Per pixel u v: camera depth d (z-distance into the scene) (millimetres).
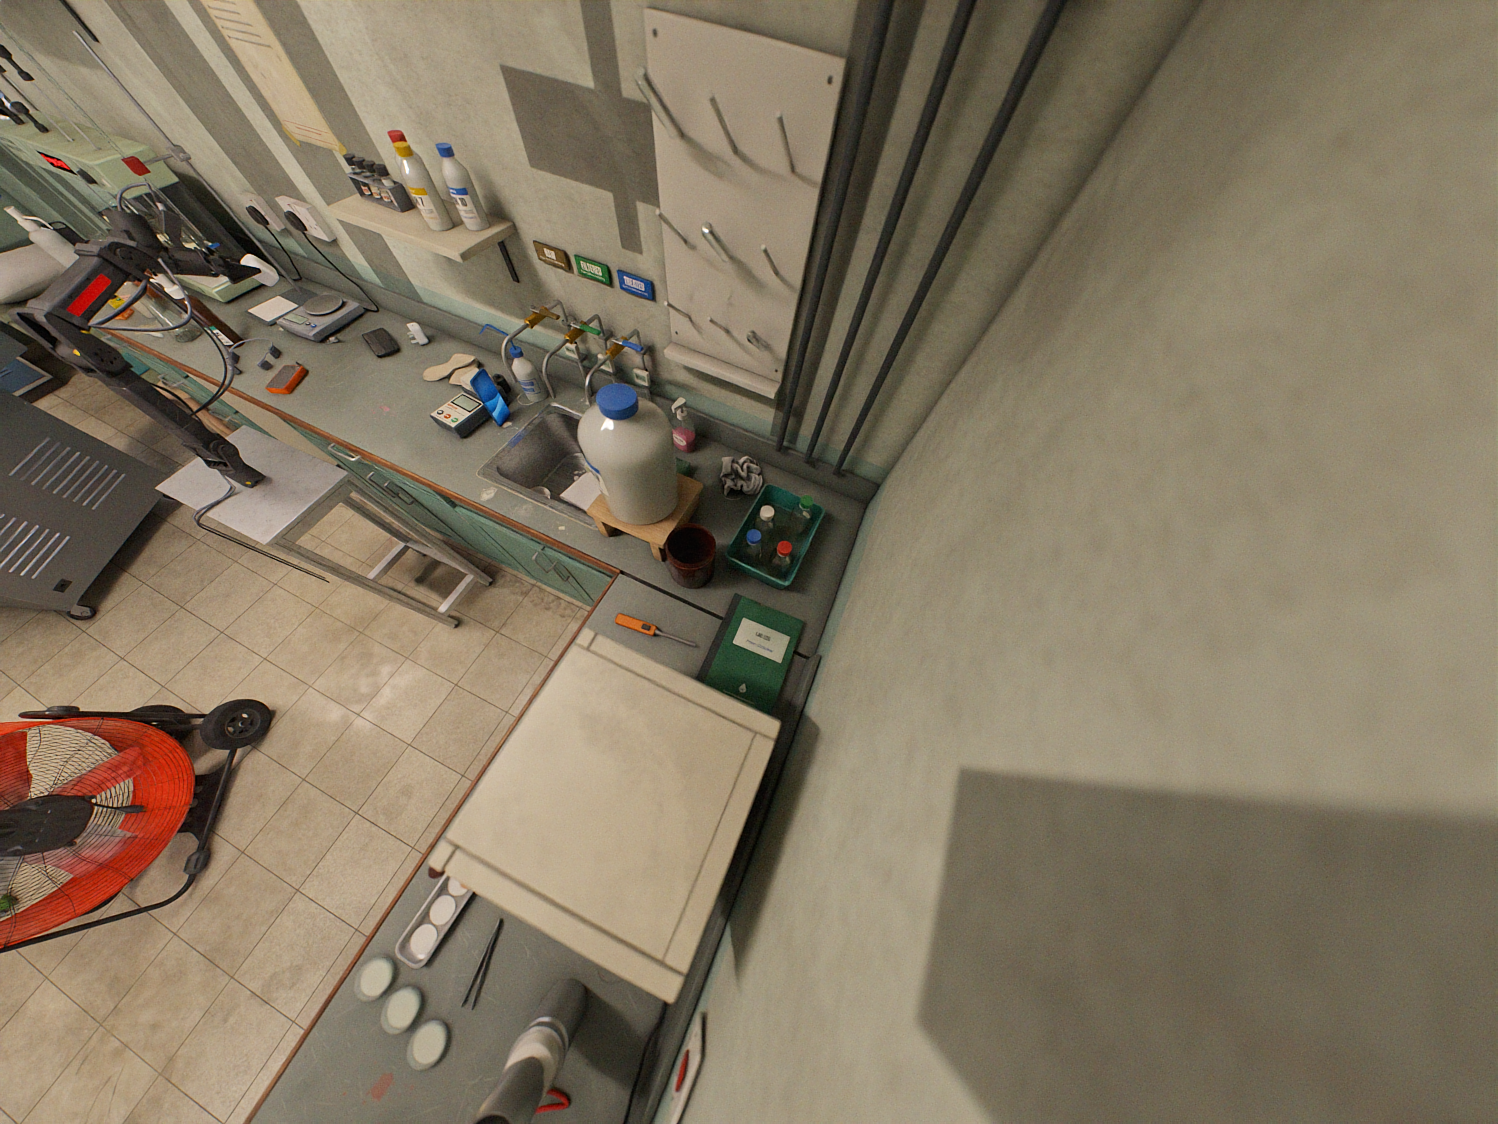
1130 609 173
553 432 1233
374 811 1387
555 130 670
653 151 639
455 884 652
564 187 749
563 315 994
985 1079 140
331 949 1201
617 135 640
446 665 1649
